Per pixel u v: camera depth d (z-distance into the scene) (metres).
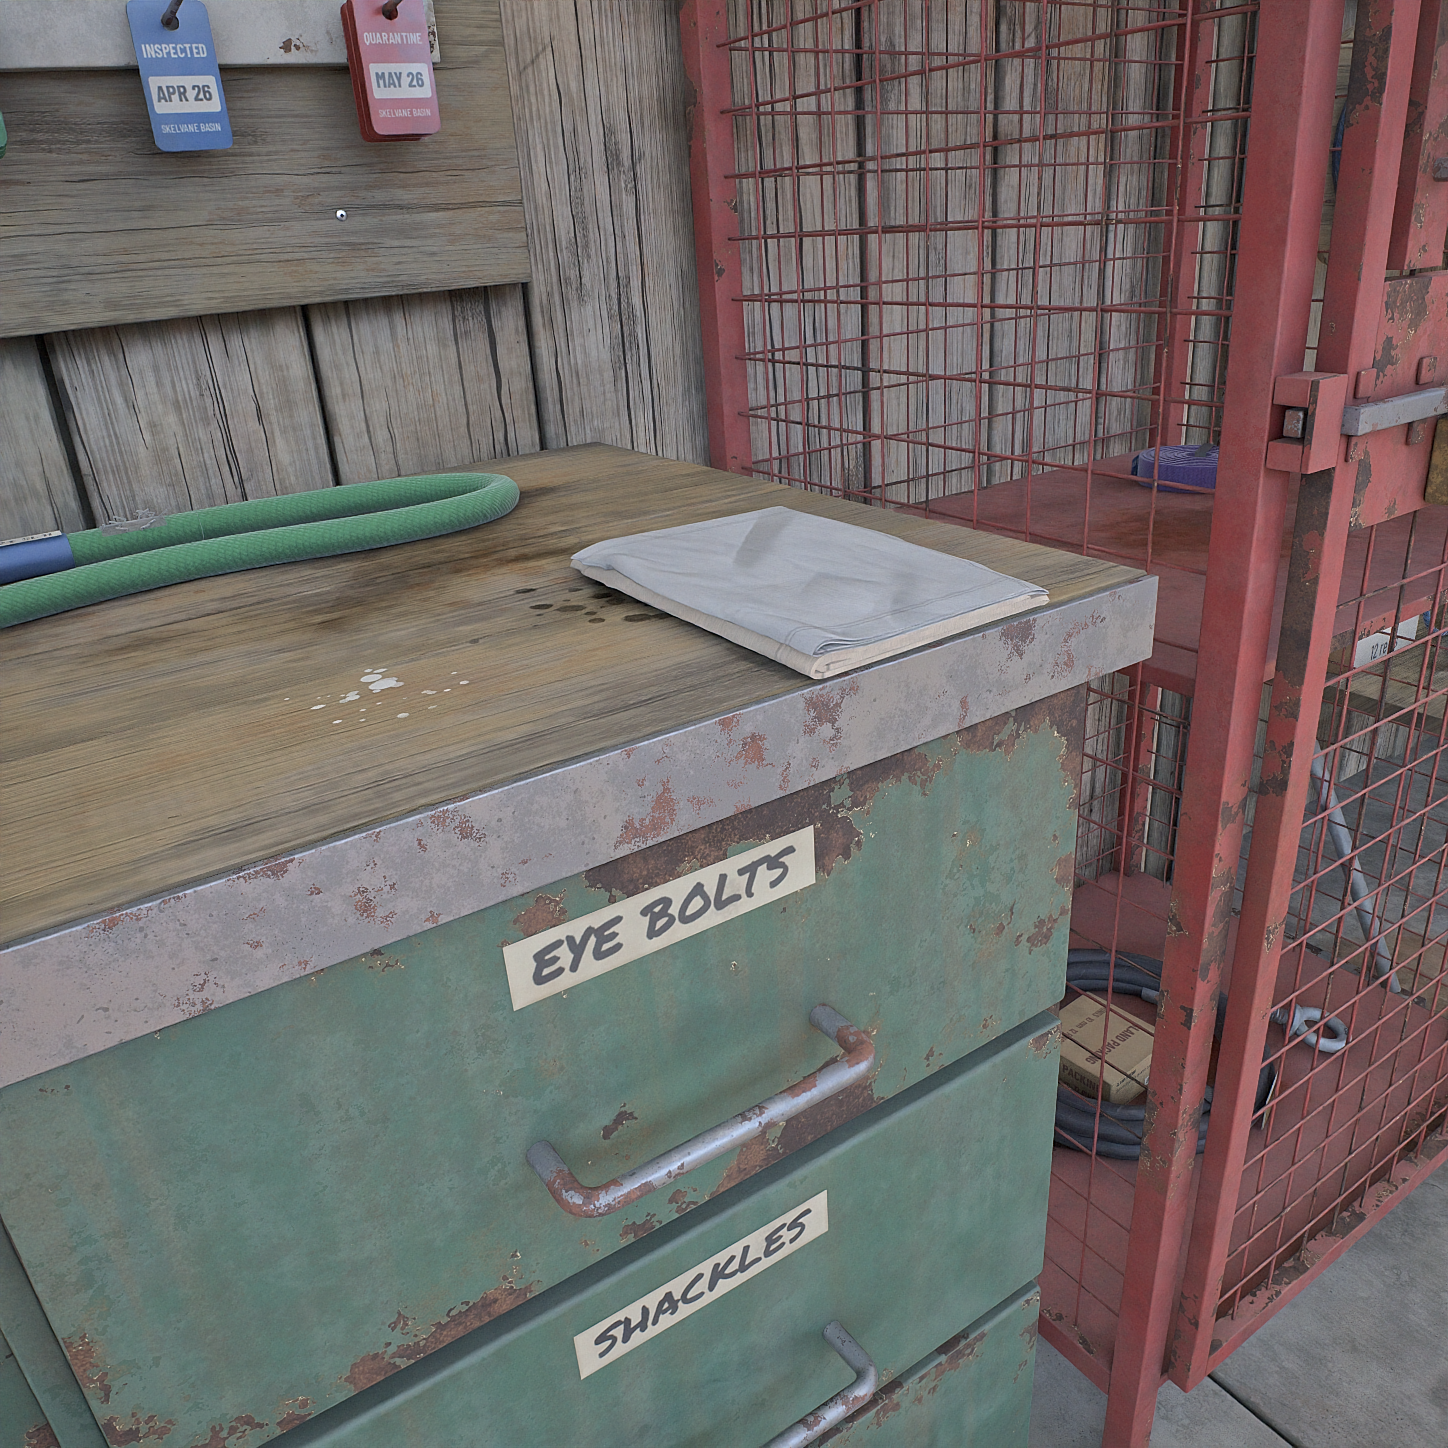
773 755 0.463
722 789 0.454
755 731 0.454
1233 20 1.348
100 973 0.340
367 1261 0.448
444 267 0.900
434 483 0.811
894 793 0.534
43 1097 0.357
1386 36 0.545
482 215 0.903
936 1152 0.648
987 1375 0.770
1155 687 1.592
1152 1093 0.843
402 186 0.863
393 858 0.382
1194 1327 0.922
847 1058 0.514
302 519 0.788
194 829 0.379
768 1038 0.538
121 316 0.787
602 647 0.518
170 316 0.804
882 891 0.551
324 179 0.832
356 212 0.851
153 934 0.345
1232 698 0.692
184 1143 0.389
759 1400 0.628
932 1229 0.671
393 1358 0.471
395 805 0.386
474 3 0.850
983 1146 0.674
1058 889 0.633
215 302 0.818
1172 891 0.774
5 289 0.745
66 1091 0.360
